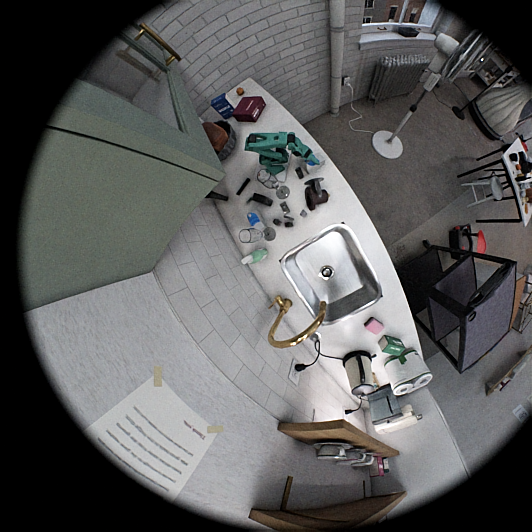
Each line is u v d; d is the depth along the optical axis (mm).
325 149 1359
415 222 1301
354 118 1228
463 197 1099
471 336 394
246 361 362
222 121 520
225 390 248
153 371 143
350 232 591
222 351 318
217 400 211
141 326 176
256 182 629
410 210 1294
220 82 492
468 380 681
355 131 1261
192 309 315
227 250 601
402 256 1383
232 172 642
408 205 1291
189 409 145
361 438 203
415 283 900
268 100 547
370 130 1225
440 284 744
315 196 527
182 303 297
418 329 1446
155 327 205
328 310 770
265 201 559
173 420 101
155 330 201
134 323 164
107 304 125
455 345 1101
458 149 988
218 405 202
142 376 117
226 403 221
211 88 500
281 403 336
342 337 669
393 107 1092
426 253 1145
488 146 786
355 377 518
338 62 548
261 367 392
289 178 601
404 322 600
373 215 1384
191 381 198
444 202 1182
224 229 656
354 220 581
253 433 196
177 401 139
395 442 341
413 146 1153
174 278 309
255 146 376
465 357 410
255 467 108
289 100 927
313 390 508
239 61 403
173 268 320
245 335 430
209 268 454
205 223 543
